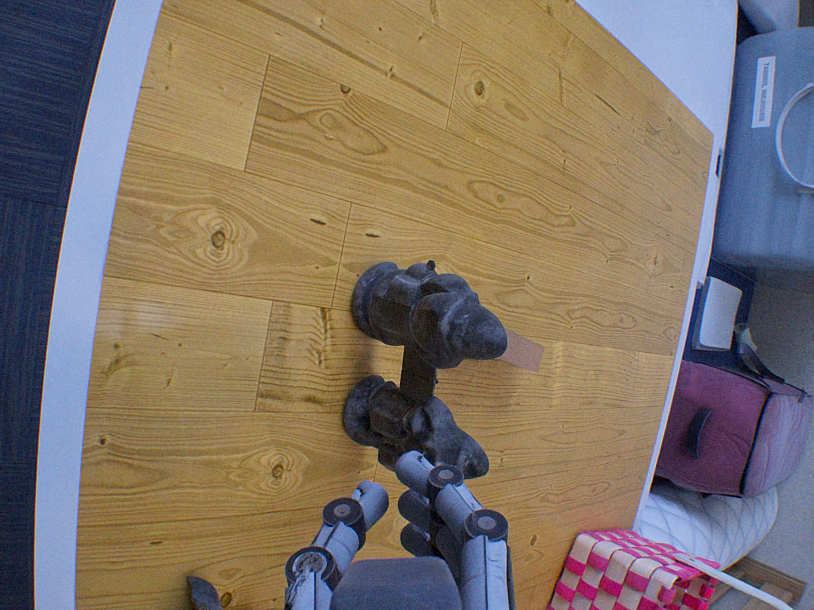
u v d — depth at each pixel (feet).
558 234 1.468
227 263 0.903
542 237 1.425
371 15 0.996
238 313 0.929
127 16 0.733
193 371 0.893
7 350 2.598
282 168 0.938
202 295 0.884
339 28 0.959
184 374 0.884
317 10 0.925
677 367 2.143
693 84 1.894
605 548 1.699
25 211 2.562
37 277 2.651
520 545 1.609
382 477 1.201
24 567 2.754
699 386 3.140
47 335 2.725
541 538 1.680
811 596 4.034
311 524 1.097
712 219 3.357
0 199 2.472
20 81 2.429
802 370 4.491
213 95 0.839
